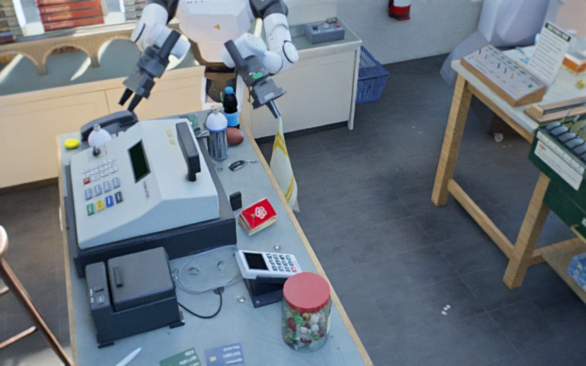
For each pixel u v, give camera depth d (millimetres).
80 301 1470
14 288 2056
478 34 3554
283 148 2014
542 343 2474
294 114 3482
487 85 2483
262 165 1915
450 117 2832
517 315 2588
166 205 1474
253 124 3423
